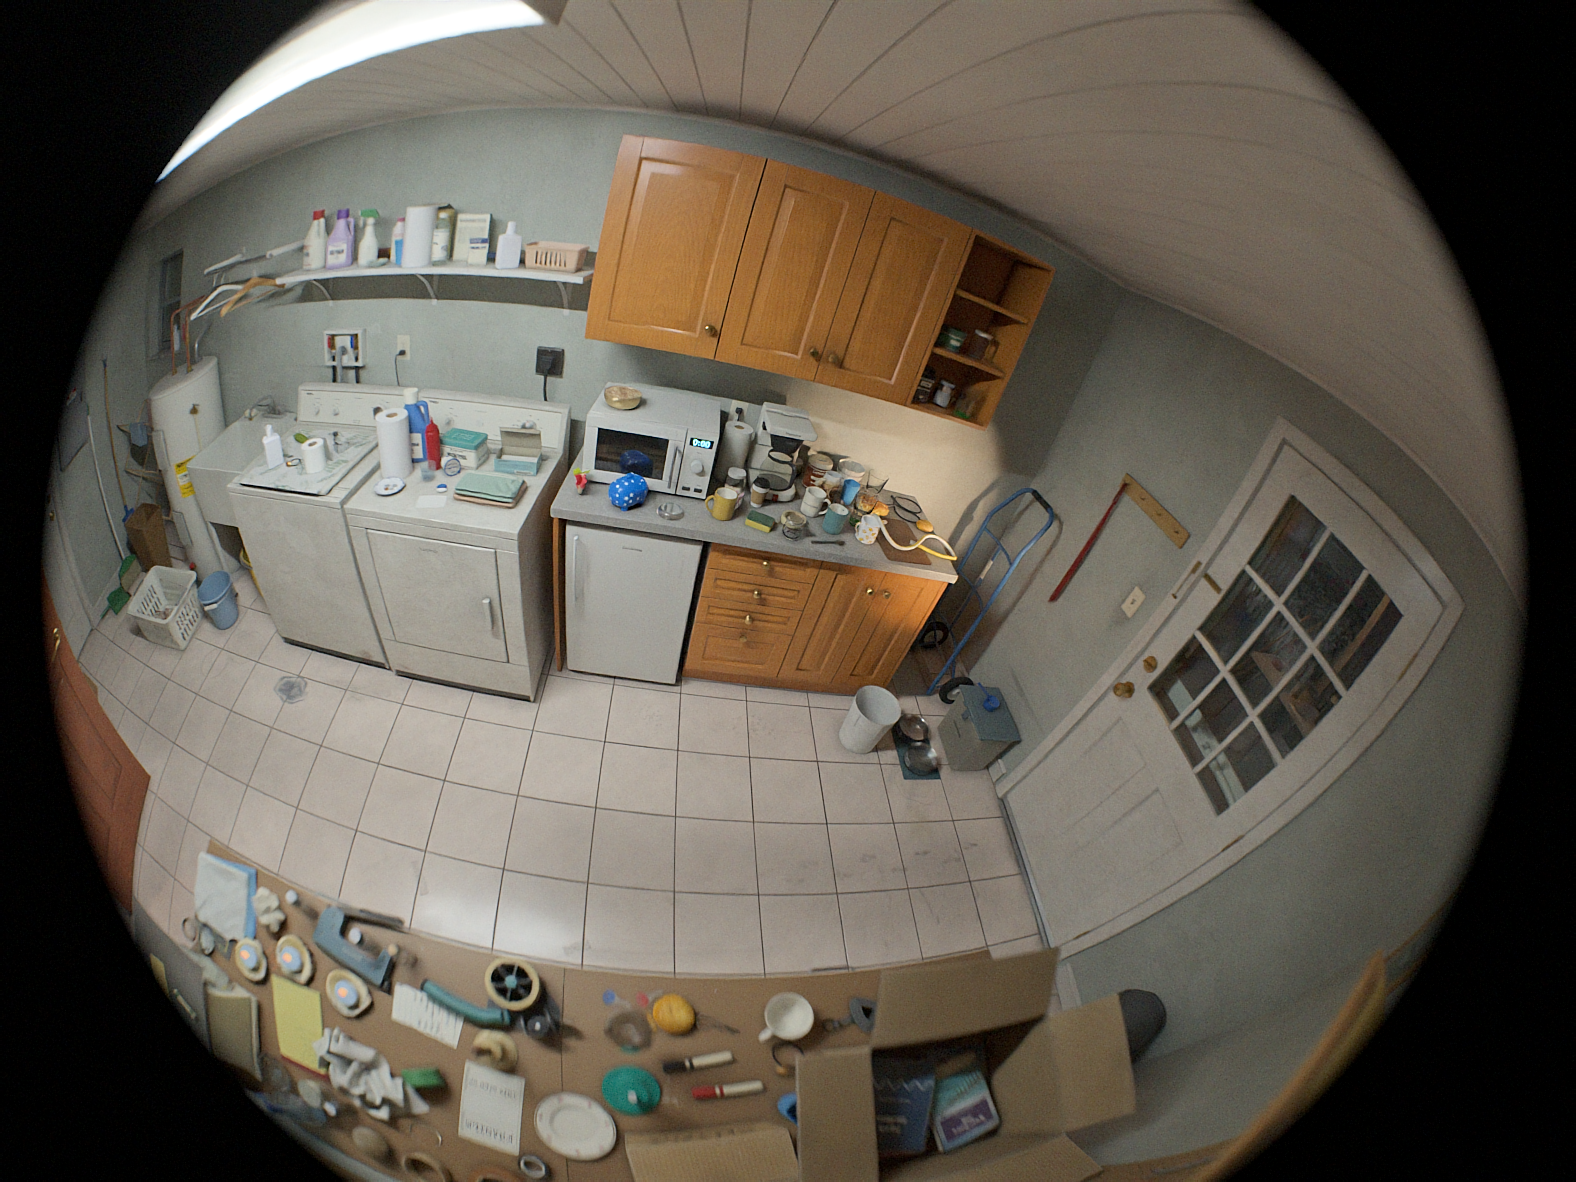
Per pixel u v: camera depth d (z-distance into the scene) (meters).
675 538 1.844
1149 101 0.322
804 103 0.970
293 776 1.354
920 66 0.540
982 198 1.512
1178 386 1.582
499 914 1.365
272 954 0.439
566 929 1.412
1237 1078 0.370
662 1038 0.670
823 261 1.513
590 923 1.458
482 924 1.313
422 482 1.563
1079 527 2.129
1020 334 1.722
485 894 1.399
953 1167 0.413
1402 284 0.190
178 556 1.684
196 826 0.907
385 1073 0.394
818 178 1.323
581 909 1.486
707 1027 0.705
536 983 0.645
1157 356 1.683
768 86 0.871
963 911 1.819
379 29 0.204
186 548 1.509
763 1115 0.583
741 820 1.947
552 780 1.834
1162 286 1.396
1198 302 1.263
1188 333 1.505
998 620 2.643
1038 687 2.247
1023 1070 0.608
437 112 1.105
